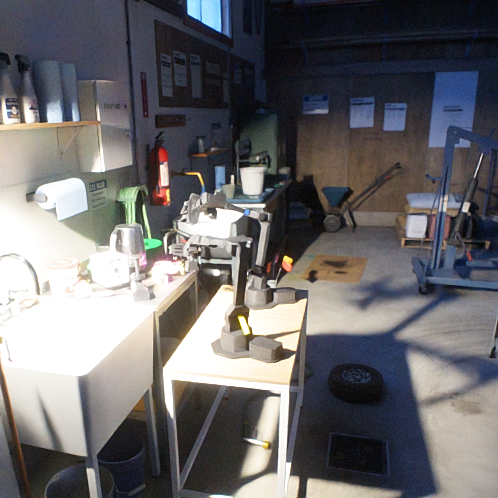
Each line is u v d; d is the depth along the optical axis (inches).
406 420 103.86
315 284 190.65
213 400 115.74
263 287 92.72
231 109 217.19
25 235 87.52
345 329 149.80
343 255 227.54
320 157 280.77
